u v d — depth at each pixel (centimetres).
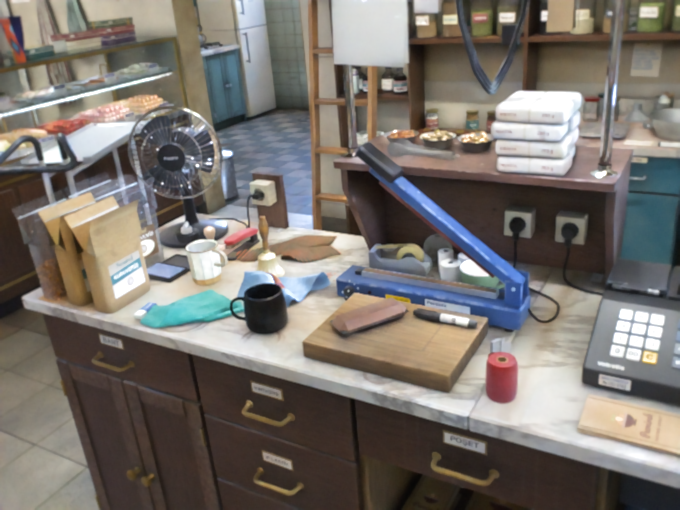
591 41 310.6
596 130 284.7
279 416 139.5
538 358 124.4
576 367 120.8
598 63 312.9
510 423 107.9
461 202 164.4
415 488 156.1
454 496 152.8
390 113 378.3
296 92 819.0
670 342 113.1
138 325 148.9
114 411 173.0
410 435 122.7
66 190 375.5
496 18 327.9
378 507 143.7
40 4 477.3
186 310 148.9
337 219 427.2
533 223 155.0
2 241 345.4
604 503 109.6
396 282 146.1
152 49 448.2
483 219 163.3
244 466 153.0
